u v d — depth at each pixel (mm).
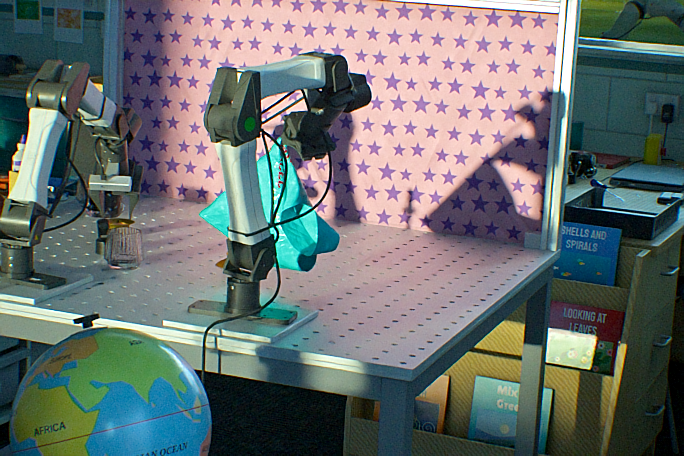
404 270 3338
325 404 4864
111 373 1803
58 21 6468
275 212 2828
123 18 3948
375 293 3127
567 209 4131
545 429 3954
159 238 3521
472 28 3624
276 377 2739
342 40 3749
